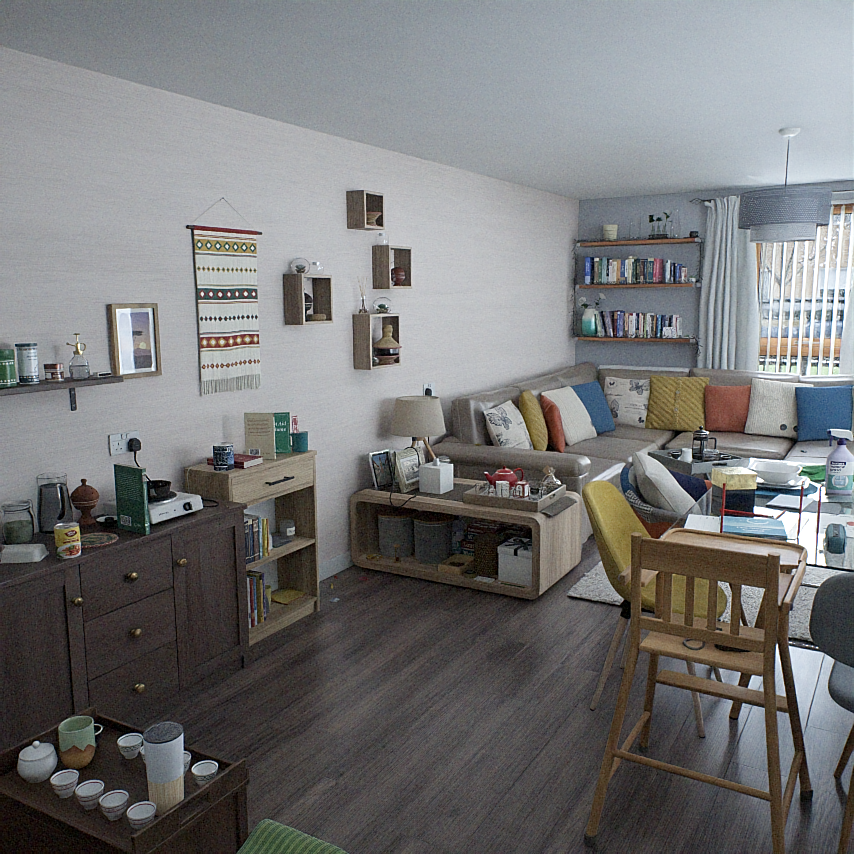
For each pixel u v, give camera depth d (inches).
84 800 75.91
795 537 109.48
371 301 190.34
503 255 248.98
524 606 165.16
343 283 180.54
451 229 220.25
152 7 96.31
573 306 303.22
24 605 102.48
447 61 119.01
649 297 291.89
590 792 104.10
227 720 122.31
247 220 153.50
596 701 124.00
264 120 155.53
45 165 117.89
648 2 95.99
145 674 119.52
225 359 150.57
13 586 100.68
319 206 171.44
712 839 95.31
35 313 118.13
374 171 187.58
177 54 114.90
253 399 158.42
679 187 267.41
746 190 271.31
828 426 244.02
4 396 115.05
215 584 130.82
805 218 167.69
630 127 168.39
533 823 98.17
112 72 124.13
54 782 78.90
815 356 274.02
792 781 94.24
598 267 291.58
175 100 137.05
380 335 194.60
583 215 299.66
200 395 146.51
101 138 125.43
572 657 142.10
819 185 260.63
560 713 123.38
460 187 222.80
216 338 148.48
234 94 137.70
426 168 206.95
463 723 120.72
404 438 207.43
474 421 214.28
